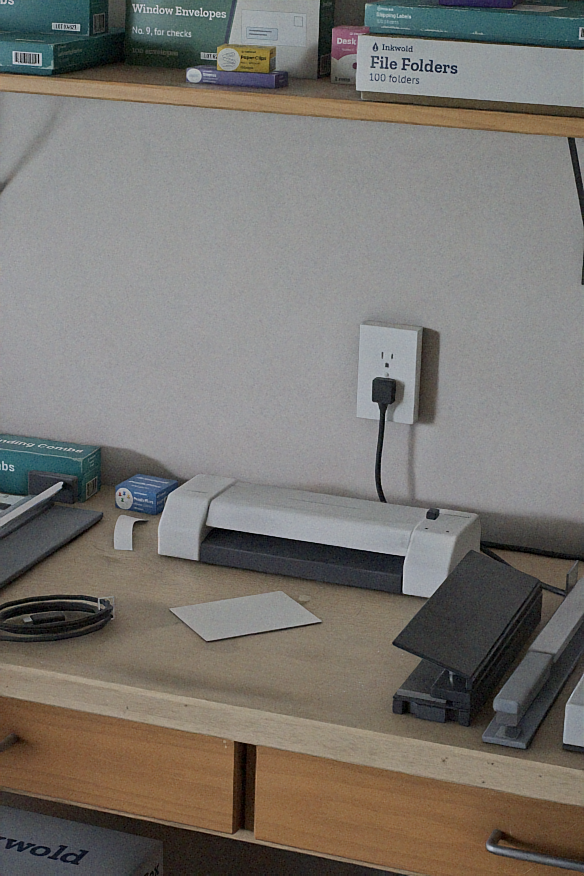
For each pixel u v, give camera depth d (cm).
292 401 249.8
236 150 243.4
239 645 210.2
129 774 206.6
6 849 243.4
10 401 264.2
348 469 249.6
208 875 273.4
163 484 251.9
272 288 246.6
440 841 195.9
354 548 227.3
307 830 200.9
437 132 233.9
